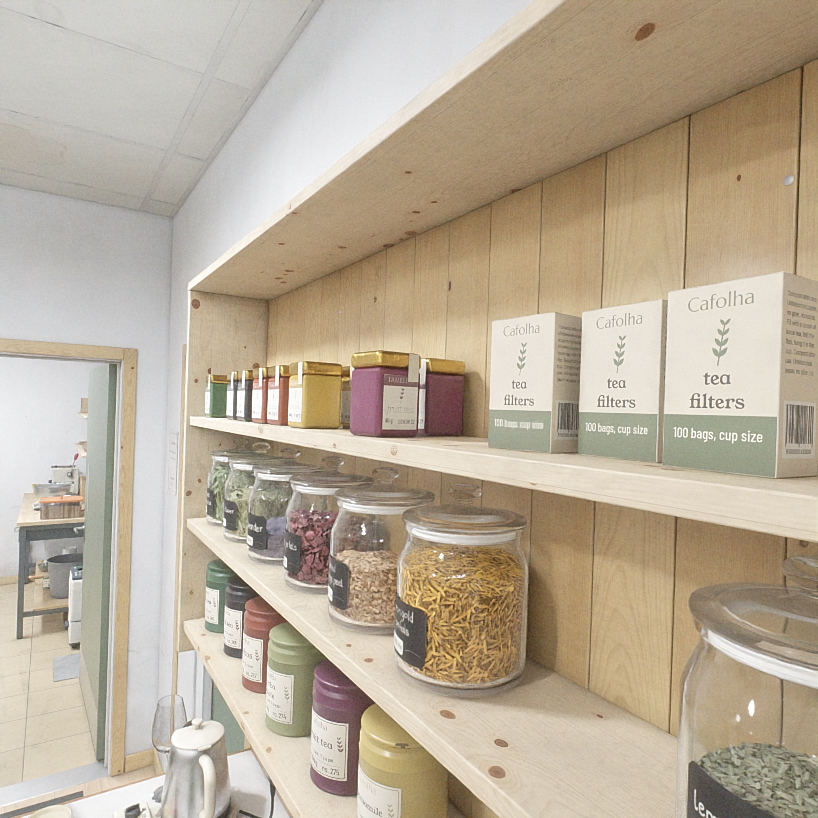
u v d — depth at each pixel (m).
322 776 0.825
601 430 0.476
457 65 0.497
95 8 1.380
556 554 0.658
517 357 0.535
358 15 1.170
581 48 0.444
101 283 2.756
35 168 2.355
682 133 0.540
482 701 0.581
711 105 0.518
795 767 0.393
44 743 3.062
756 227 0.481
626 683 0.575
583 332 0.495
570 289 0.651
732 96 0.501
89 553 3.441
